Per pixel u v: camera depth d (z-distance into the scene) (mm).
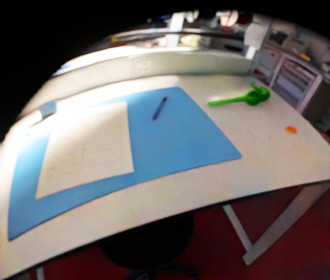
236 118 520
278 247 1481
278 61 2371
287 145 522
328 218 1743
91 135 382
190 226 702
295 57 1524
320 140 599
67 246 288
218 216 1462
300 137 565
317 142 585
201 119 478
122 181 354
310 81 1621
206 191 390
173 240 666
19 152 319
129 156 379
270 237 1042
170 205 361
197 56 541
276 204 1636
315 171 507
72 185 325
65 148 353
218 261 1334
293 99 1951
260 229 1503
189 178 393
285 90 1988
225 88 602
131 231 337
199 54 536
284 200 1678
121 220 329
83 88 454
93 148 368
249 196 417
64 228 297
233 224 1330
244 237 1278
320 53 1733
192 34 498
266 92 557
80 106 426
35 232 277
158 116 451
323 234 1648
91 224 313
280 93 2093
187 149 420
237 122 512
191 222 709
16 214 271
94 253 1159
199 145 433
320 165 528
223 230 1428
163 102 470
